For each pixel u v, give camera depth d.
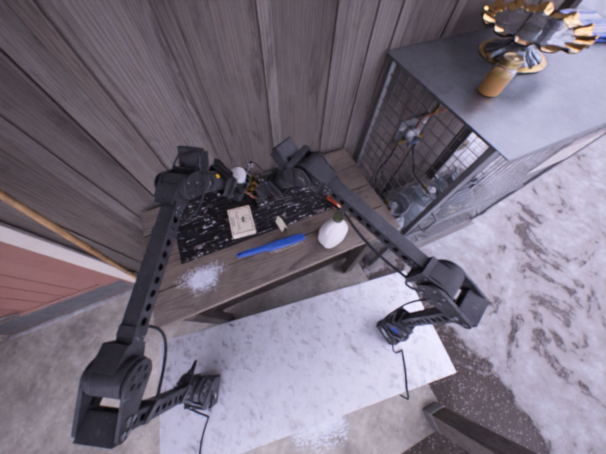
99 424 0.361
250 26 0.600
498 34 0.693
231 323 0.915
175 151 0.823
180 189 0.478
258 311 1.547
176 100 0.680
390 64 0.848
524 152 0.589
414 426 1.278
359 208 0.485
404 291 0.985
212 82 0.678
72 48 0.503
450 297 0.433
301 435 1.252
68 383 1.345
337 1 0.631
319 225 0.958
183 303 0.805
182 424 0.768
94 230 0.990
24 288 1.135
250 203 1.002
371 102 1.006
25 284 1.113
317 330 0.908
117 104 0.627
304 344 0.885
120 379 0.357
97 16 0.478
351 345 0.886
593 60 0.804
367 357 0.868
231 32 0.594
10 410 1.283
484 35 0.876
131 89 0.611
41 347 1.428
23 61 0.490
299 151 0.526
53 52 0.492
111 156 0.745
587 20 0.917
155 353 1.423
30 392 1.322
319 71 0.786
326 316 0.933
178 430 0.760
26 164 0.662
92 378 0.357
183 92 0.669
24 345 1.432
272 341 0.888
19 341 1.441
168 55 0.582
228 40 0.606
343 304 0.956
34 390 1.327
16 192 0.718
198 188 0.530
